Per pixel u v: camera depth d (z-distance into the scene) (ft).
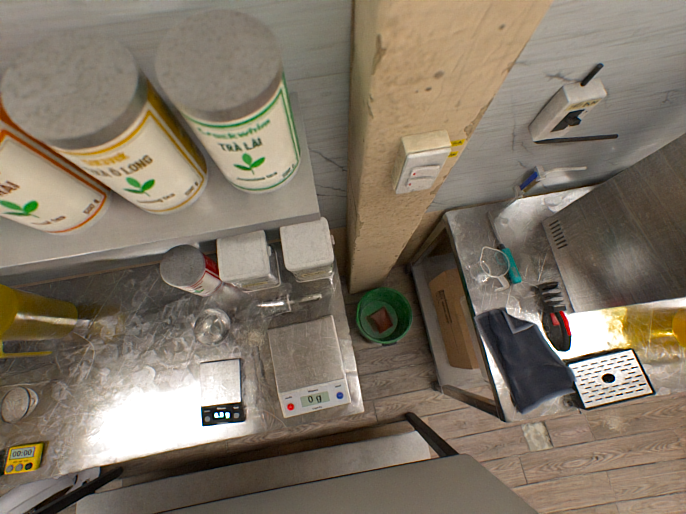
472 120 1.608
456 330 4.667
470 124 1.637
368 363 5.827
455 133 1.689
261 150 1.253
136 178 1.237
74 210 1.407
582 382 3.108
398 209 2.550
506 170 3.081
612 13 1.628
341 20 1.382
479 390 5.689
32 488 4.422
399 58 1.171
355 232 2.915
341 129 2.067
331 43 1.475
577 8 1.557
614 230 2.786
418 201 2.468
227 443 5.528
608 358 3.160
